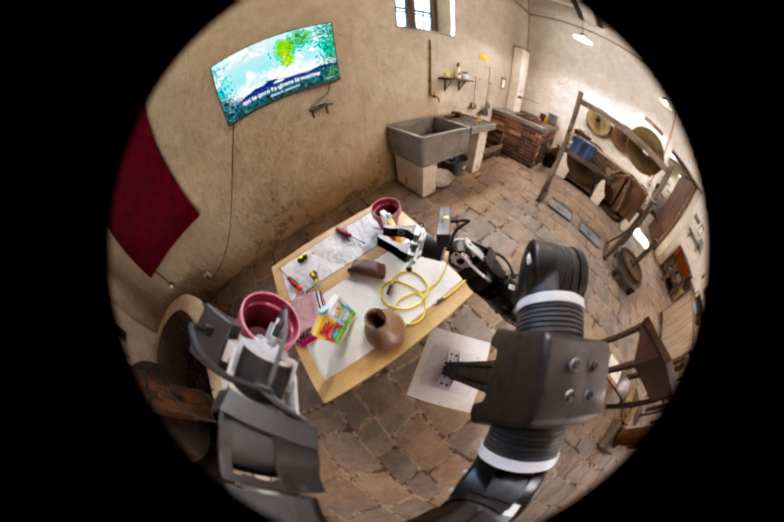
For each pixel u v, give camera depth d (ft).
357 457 2.186
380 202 2.769
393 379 3.456
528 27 3.359
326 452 2.169
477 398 3.034
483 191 7.219
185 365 2.046
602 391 0.210
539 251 0.636
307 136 4.247
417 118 6.167
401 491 1.528
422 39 3.443
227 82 1.381
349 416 2.872
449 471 1.891
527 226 5.956
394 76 4.305
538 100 7.620
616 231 5.685
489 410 0.459
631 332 1.734
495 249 5.416
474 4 2.135
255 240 5.088
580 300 0.466
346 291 2.292
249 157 3.388
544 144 7.724
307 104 3.532
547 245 0.646
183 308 2.247
